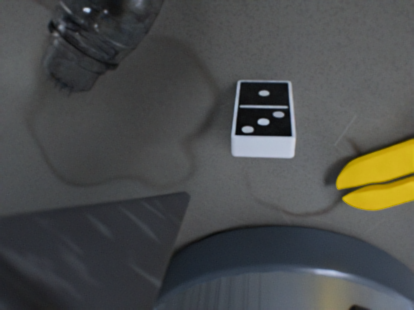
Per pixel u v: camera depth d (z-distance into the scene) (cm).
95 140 26.2
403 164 23.6
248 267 25.5
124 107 24.8
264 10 21.2
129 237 6.0
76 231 5.2
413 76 22.2
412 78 22.3
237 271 25.6
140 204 7.2
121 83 24.0
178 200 8.6
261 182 26.7
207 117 24.7
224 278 25.7
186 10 21.6
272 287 24.3
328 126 24.2
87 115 25.4
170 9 21.6
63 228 5.0
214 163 26.3
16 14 22.5
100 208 6.1
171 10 21.6
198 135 25.3
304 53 22.1
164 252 6.4
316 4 20.8
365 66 22.2
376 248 27.5
